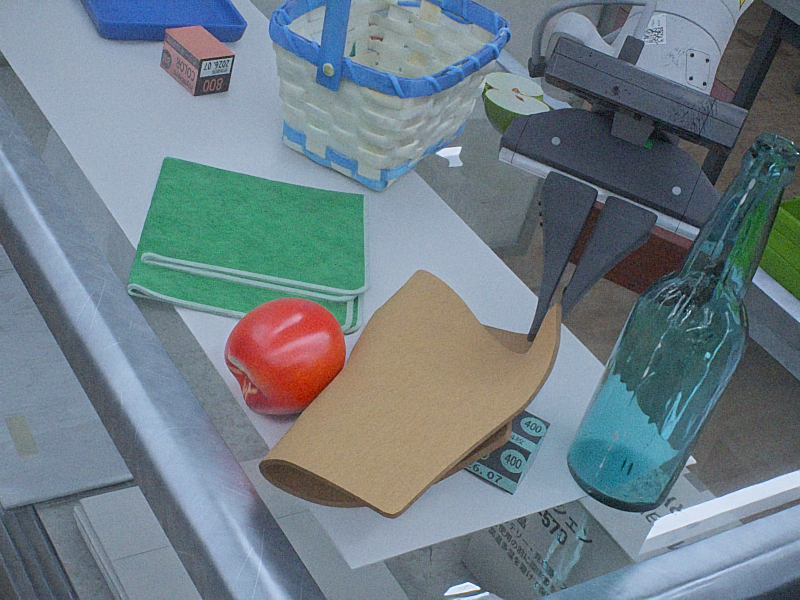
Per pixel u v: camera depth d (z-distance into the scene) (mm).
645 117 776
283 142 1041
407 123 970
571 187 828
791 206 2597
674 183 826
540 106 1142
